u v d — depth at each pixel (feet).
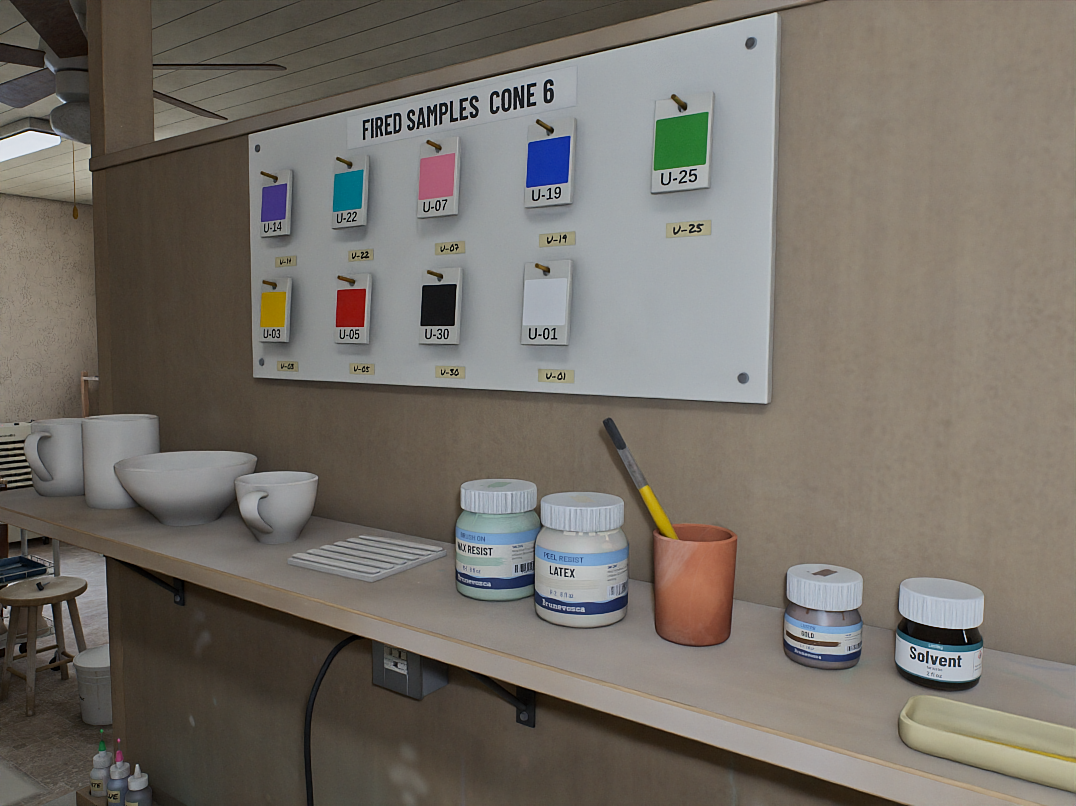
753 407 2.160
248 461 3.091
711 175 2.139
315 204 3.051
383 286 2.868
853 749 1.396
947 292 1.872
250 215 3.283
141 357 3.918
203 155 3.524
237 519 3.150
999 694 1.615
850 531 2.033
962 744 1.334
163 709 4.005
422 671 2.748
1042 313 1.766
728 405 2.200
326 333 3.059
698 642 1.853
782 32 2.054
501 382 2.589
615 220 2.314
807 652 1.734
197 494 2.942
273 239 3.207
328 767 3.285
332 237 3.007
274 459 3.363
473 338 2.644
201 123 12.685
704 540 2.000
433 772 2.939
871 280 1.968
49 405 19.927
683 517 2.298
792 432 2.103
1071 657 1.772
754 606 2.152
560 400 2.517
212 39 9.102
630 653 1.826
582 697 1.702
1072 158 1.716
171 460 3.304
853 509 2.026
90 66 4.037
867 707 1.558
